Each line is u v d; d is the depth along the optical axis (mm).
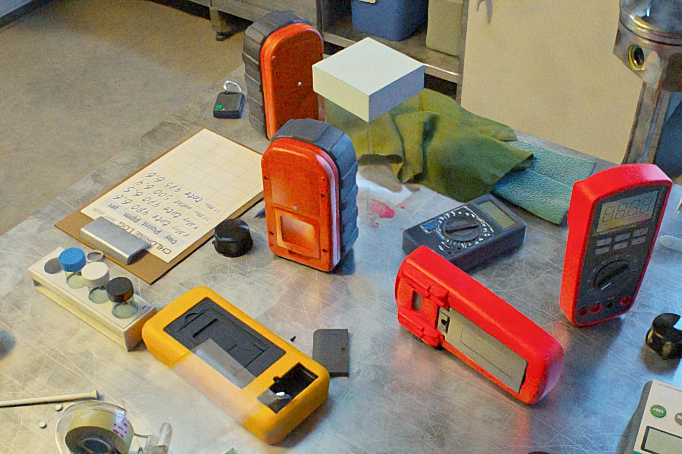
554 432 818
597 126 2240
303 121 927
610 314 915
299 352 848
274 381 826
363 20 2641
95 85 2778
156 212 1058
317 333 908
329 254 956
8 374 882
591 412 834
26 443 821
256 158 1134
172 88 2756
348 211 955
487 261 990
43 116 2654
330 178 892
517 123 2376
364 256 1000
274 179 924
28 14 3134
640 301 940
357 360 887
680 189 1078
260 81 1103
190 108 1231
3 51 2947
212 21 2930
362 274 978
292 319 930
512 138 1152
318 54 1109
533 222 1038
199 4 3168
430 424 827
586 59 2152
